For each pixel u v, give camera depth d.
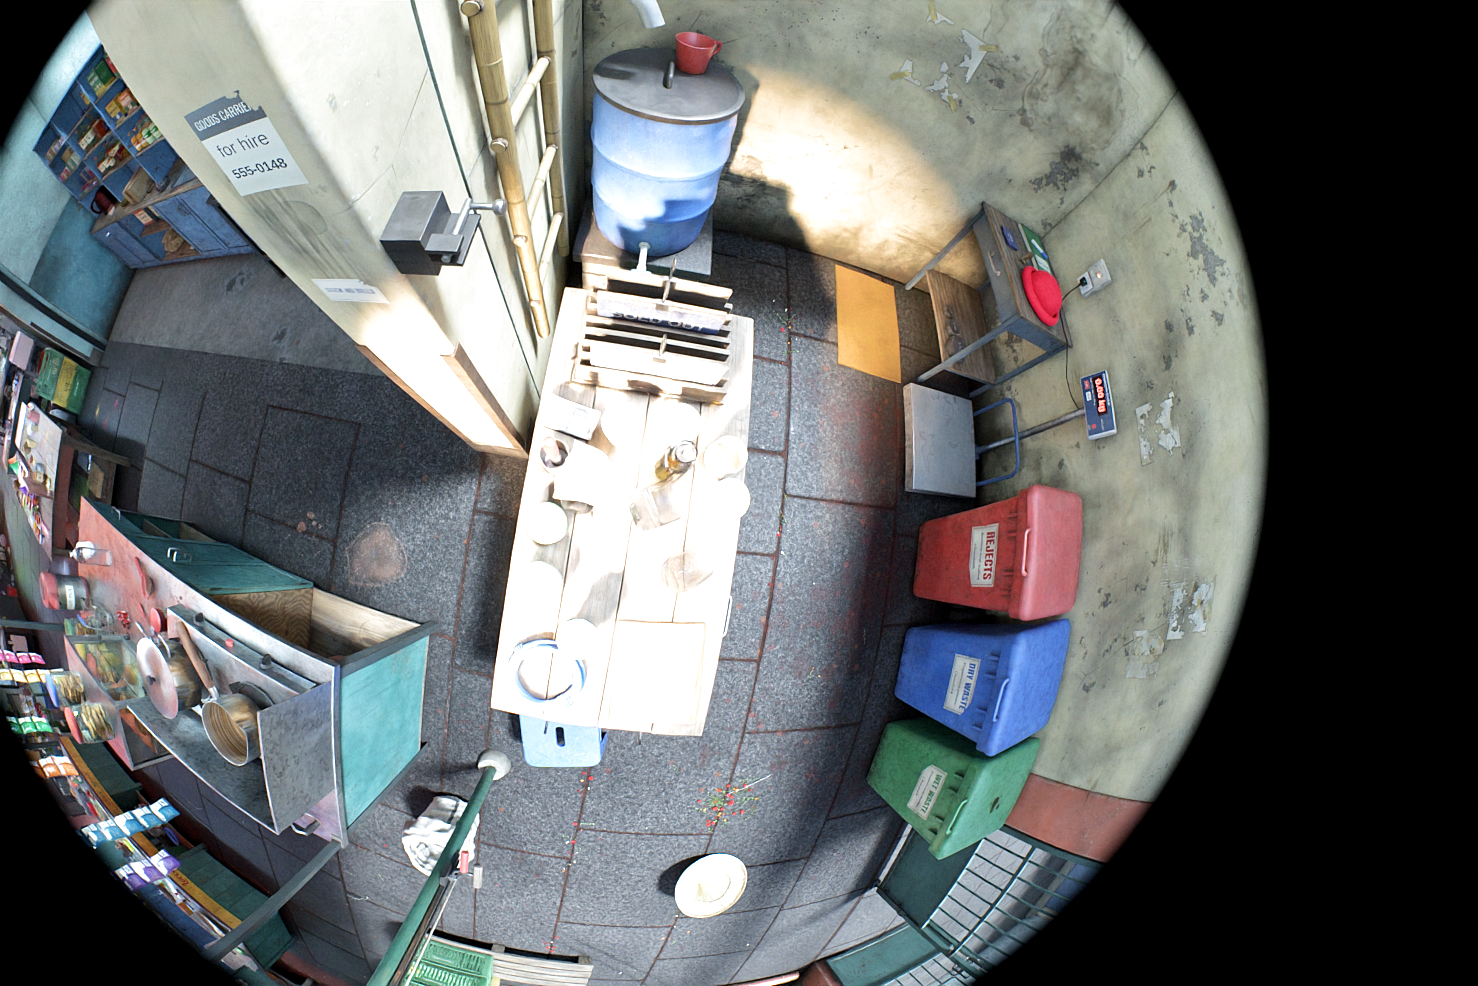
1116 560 0.733
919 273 1.942
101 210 1.289
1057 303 1.048
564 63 1.043
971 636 1.150
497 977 0.899
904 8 0.662
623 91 1.011
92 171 0.891
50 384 1.314
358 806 0.822
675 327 1.021
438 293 0.676
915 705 1.333
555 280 1.723
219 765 0.523
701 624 0.919
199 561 1.087
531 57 0.767
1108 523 0.829
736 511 0.913
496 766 1.421
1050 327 1.140
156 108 0.166
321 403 1.852
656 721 0.856
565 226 1.414
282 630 1.281
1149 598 0.476
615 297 0.935
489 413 1.176
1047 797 0.510
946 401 1.811
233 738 0.582
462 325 0.818
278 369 1.892
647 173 1.201
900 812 1.028
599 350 0.911
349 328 0.727
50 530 0.857
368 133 0.363
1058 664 0.791
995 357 1.748
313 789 0.617
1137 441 0.709
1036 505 0.961
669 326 1.021
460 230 0.502
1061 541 0.913
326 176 0.337
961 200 1.367
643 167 1.188
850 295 2.048
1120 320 0.795
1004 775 0.689
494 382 1.118
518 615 0.922
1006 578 1.039
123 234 1.530
